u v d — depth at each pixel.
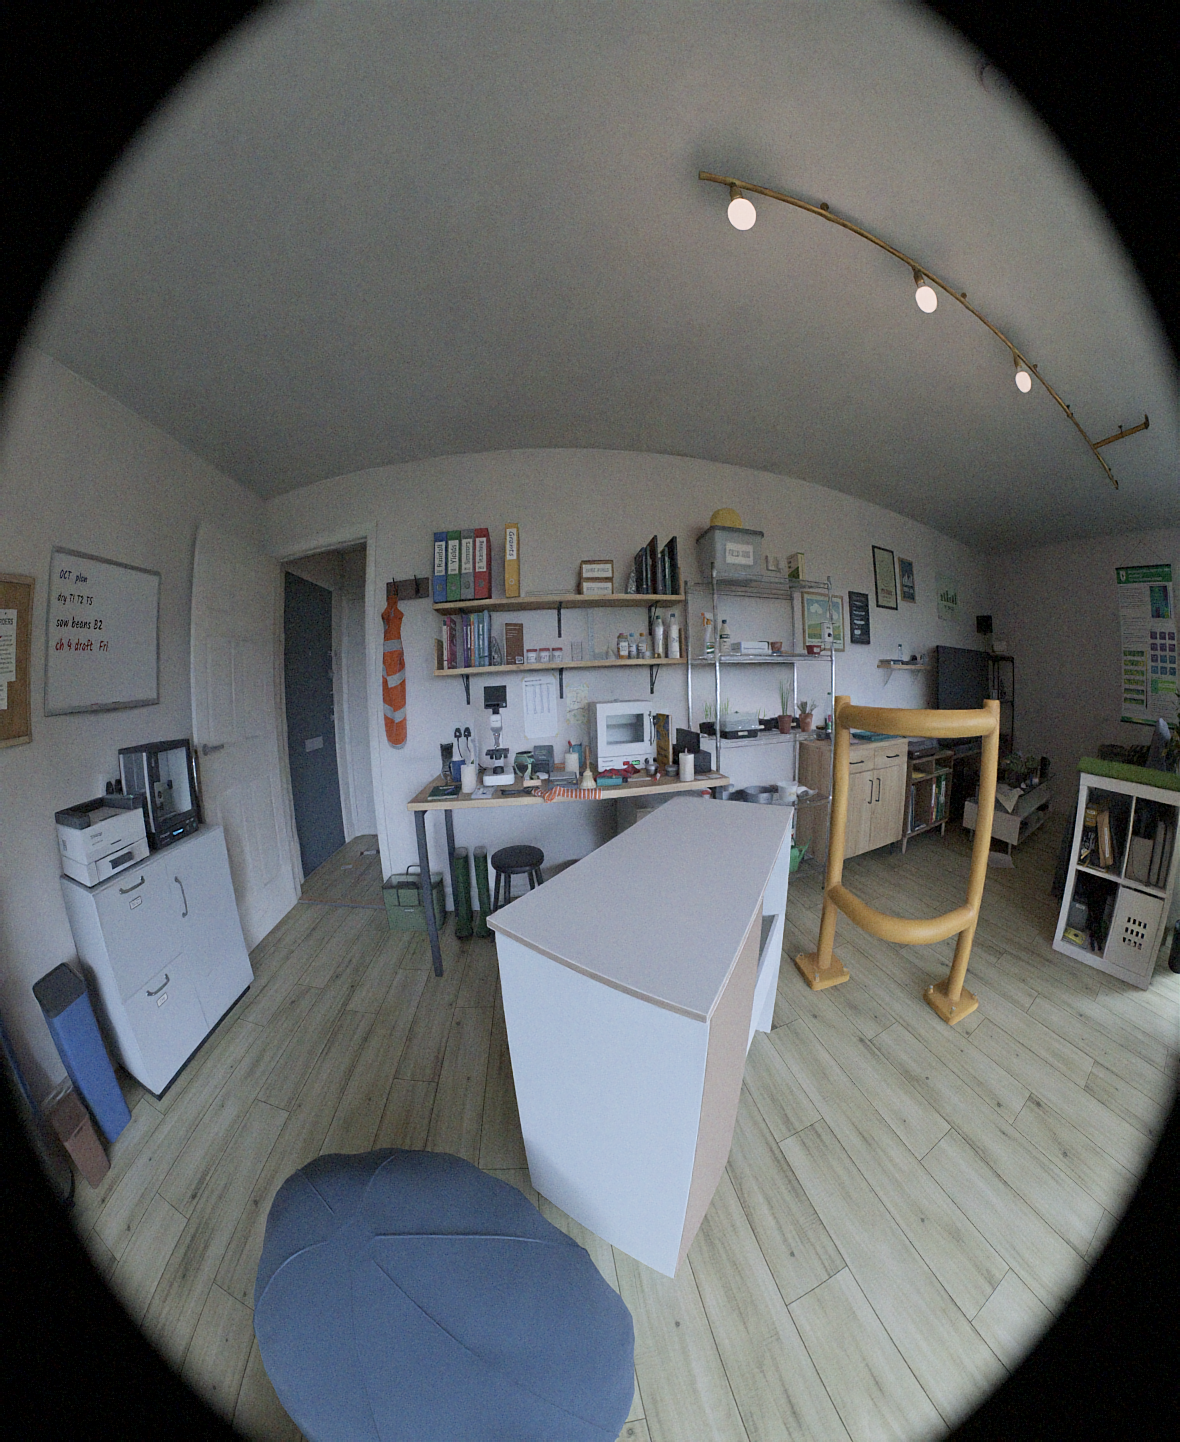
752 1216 0.688
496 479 2.318
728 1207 0.733
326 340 1.087
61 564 0.420
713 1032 0.523
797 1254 0.540
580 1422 0.196
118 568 0.804
